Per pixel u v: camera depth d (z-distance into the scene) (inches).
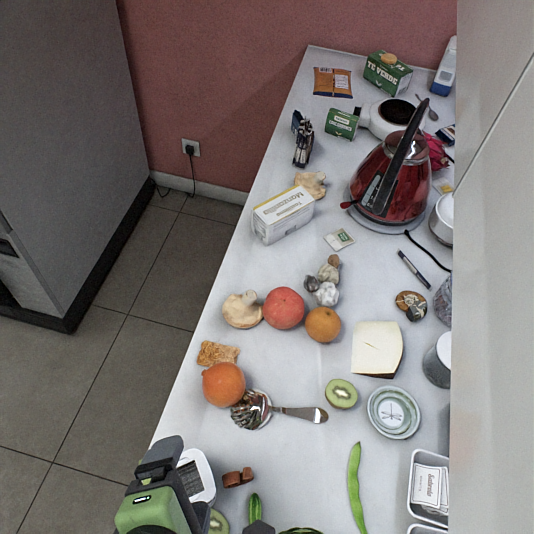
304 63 58.87
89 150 62.58
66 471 60.30
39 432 62.91
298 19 59.05
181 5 61.59
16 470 59.98
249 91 69.54
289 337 35.81
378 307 37.97
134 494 17.40
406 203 40.05
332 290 36.23
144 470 18.33
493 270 10.24
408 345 36.09
